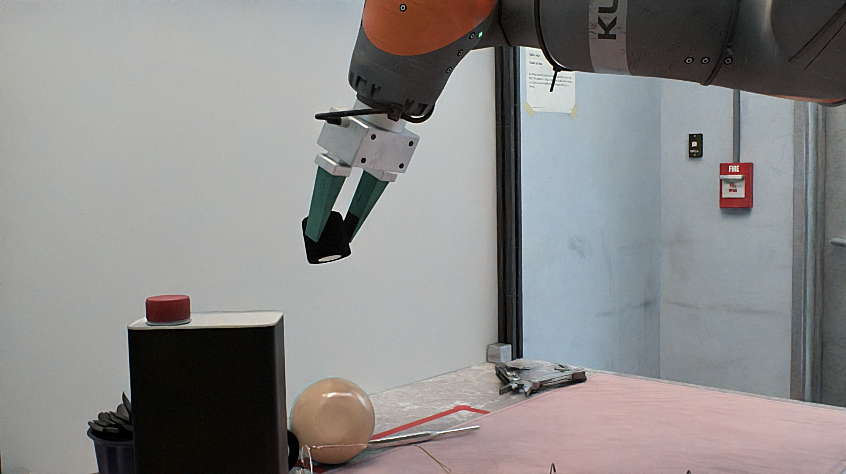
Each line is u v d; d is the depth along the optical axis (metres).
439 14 0.794
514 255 1.316
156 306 0.591
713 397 1.076
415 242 1.186
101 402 0.839
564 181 2.178
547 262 2.136
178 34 0.891
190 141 0.907
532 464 0.840
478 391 1.137
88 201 0.822
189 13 0.900
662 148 2.538
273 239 0.996
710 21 0.716
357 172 1.096
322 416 0.818
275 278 1.000
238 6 0.947
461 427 0.971
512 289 1.315
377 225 1.127
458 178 1.253
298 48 1.015
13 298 0.770
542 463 0.842
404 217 1.167
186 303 0.602
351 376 1.100
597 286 2.311
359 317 1.108
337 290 1.076
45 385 0.795
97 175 0.828
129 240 0.856
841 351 2.291
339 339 1.082
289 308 1.018
